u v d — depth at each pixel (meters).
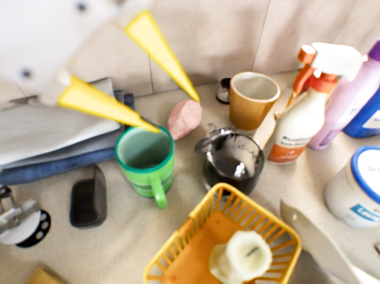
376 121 0.409
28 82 0.098
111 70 0.449
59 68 0.100
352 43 0.626
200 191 0.372
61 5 0.079
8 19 0.075
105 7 0.087
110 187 0.371
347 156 0.427
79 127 0.350
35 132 0.344
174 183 0.381
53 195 0.356
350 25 0.562
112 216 0.337
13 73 0.091
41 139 0.333
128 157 0.341
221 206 0.354
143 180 0.293
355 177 0.280
